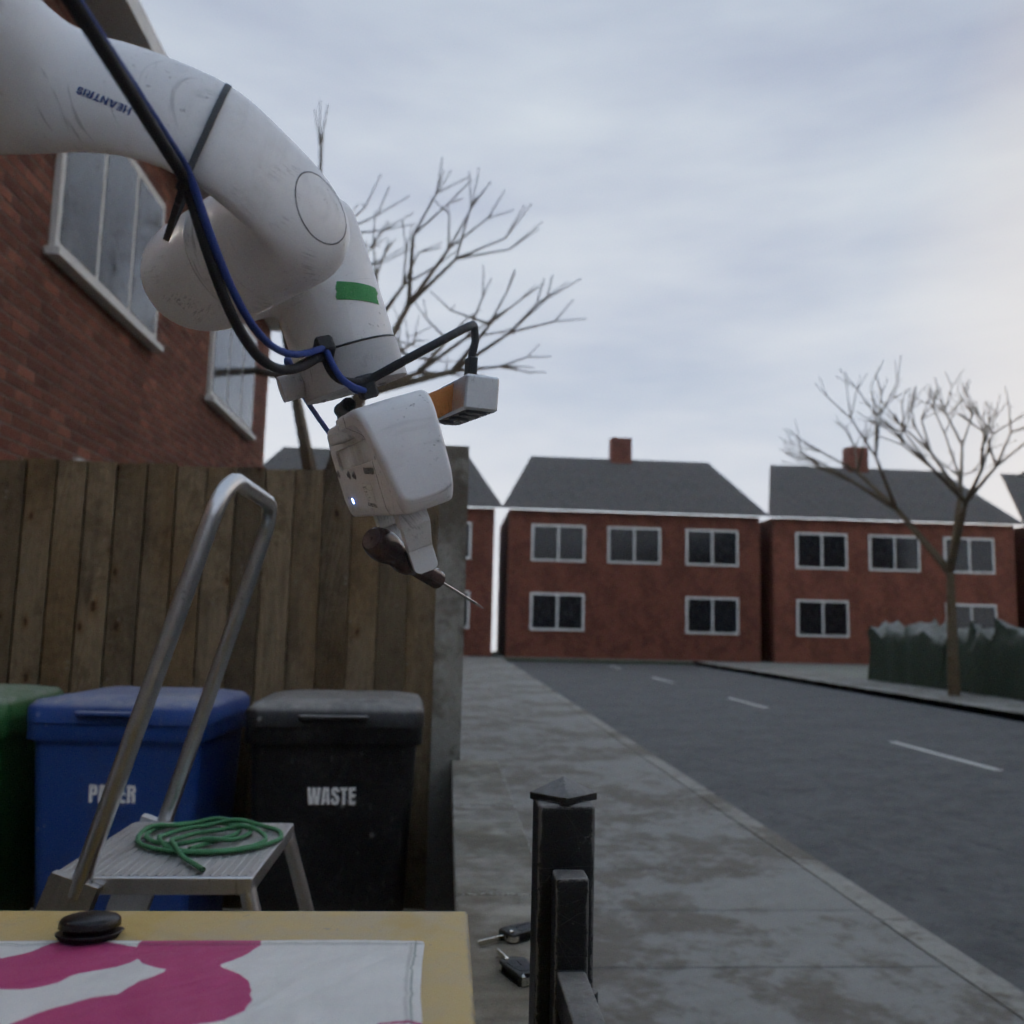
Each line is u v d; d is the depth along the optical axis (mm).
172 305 564
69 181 5596
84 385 6034
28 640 2971
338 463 711
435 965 467
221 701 2525
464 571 3086
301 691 2684
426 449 560
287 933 509
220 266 475
